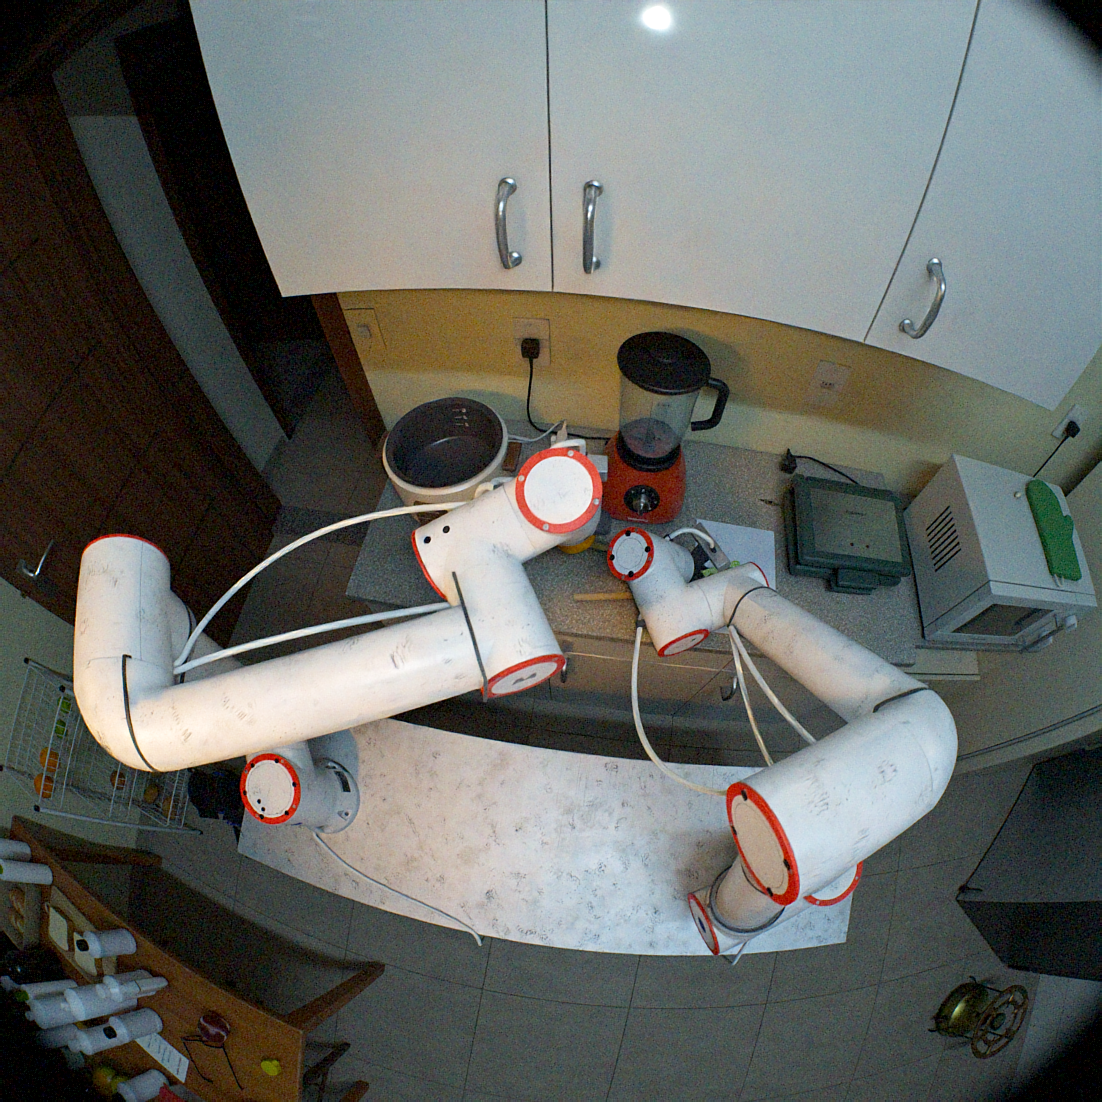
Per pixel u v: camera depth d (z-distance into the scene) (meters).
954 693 1.333
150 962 0.566
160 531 1.352
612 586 0.981
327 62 0.309
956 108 0.237
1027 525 0.794
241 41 0.261
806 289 0.489
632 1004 1.121
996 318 0.421
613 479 0.971
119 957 0.545
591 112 0.363
